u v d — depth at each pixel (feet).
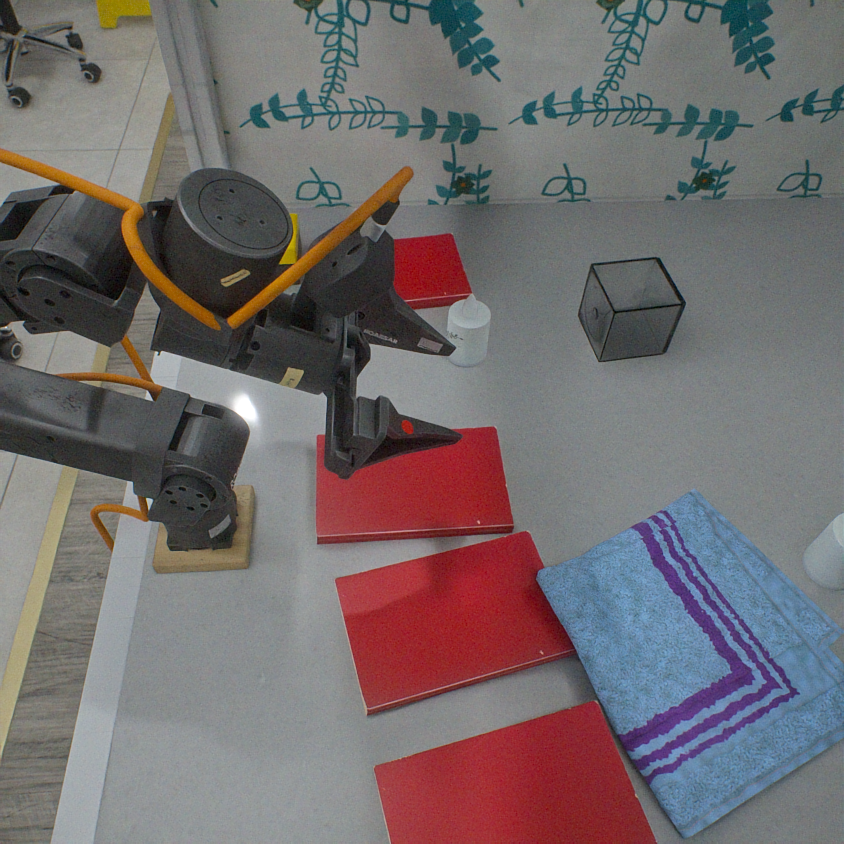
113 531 5.019
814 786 1.818
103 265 1.330
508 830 1.694
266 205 1.318
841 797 1.805
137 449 1.739
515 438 2.455
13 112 8.213
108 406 1.807
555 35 2.697
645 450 2.440
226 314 1.352
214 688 1.924
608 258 3.042
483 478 2.292
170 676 1.940
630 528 2.223
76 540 4.969
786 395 2.606
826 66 2.863
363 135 2.953
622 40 2.729
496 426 2.484
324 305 1.371
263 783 1.788
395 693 1.875
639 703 1.869
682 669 1.935
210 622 2.034
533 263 3.010
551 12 2.633
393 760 1.777
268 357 1.468
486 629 1.989
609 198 3.272
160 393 1.845
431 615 2.011
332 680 1.945
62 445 1.765
